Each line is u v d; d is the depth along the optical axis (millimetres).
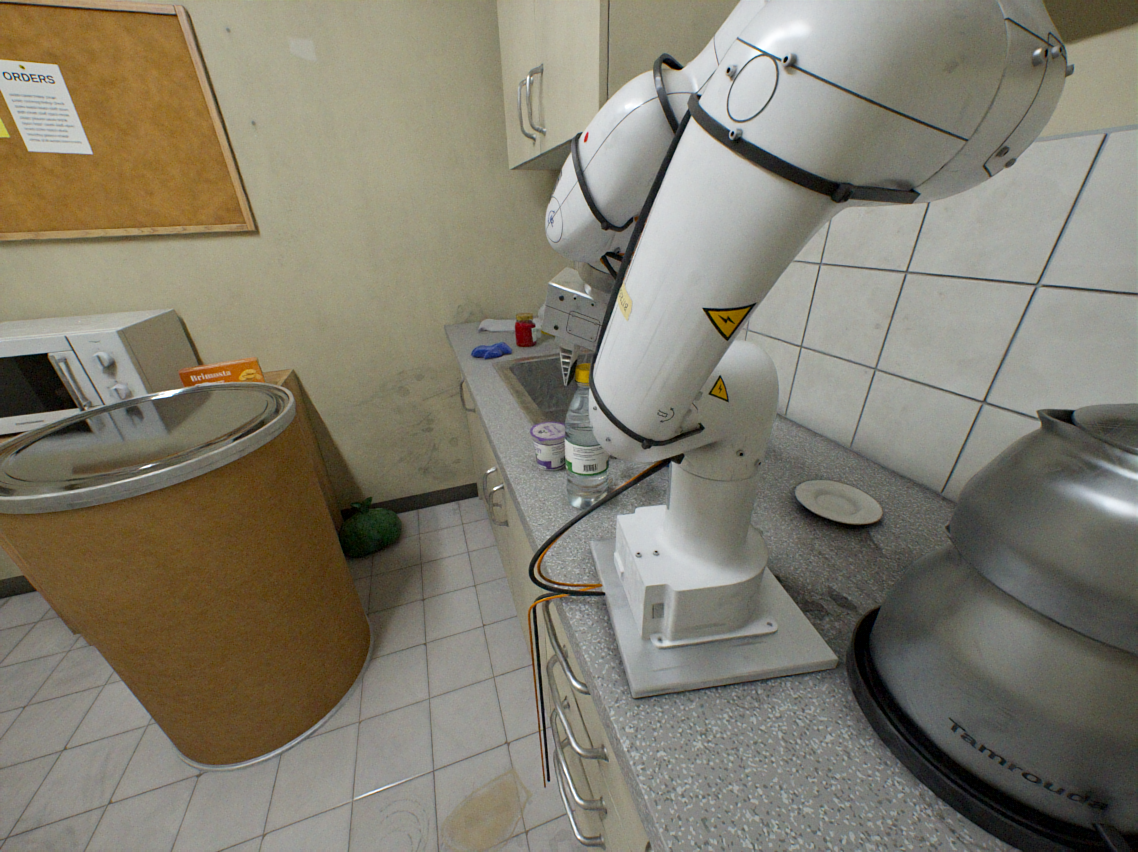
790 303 822
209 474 859
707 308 198
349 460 1924
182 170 1341
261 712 1095
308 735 1201
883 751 339
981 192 526
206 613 933
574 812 1031
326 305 1636
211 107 1296
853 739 348
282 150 1407
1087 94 439
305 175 1452
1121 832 266
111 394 1206
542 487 689
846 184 151
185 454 858
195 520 862
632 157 287
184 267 1455
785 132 149
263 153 1395
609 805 604
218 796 1087
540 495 669
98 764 1163
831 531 571
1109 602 227
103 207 1320
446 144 1540
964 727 293
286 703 1131
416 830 1012
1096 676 249
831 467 710
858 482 669
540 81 1072
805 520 593
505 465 755
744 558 409
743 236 173
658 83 262
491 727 1211
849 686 386
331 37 1330
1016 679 269
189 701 1009
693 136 179
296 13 1285
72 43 1166
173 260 1438
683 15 790
